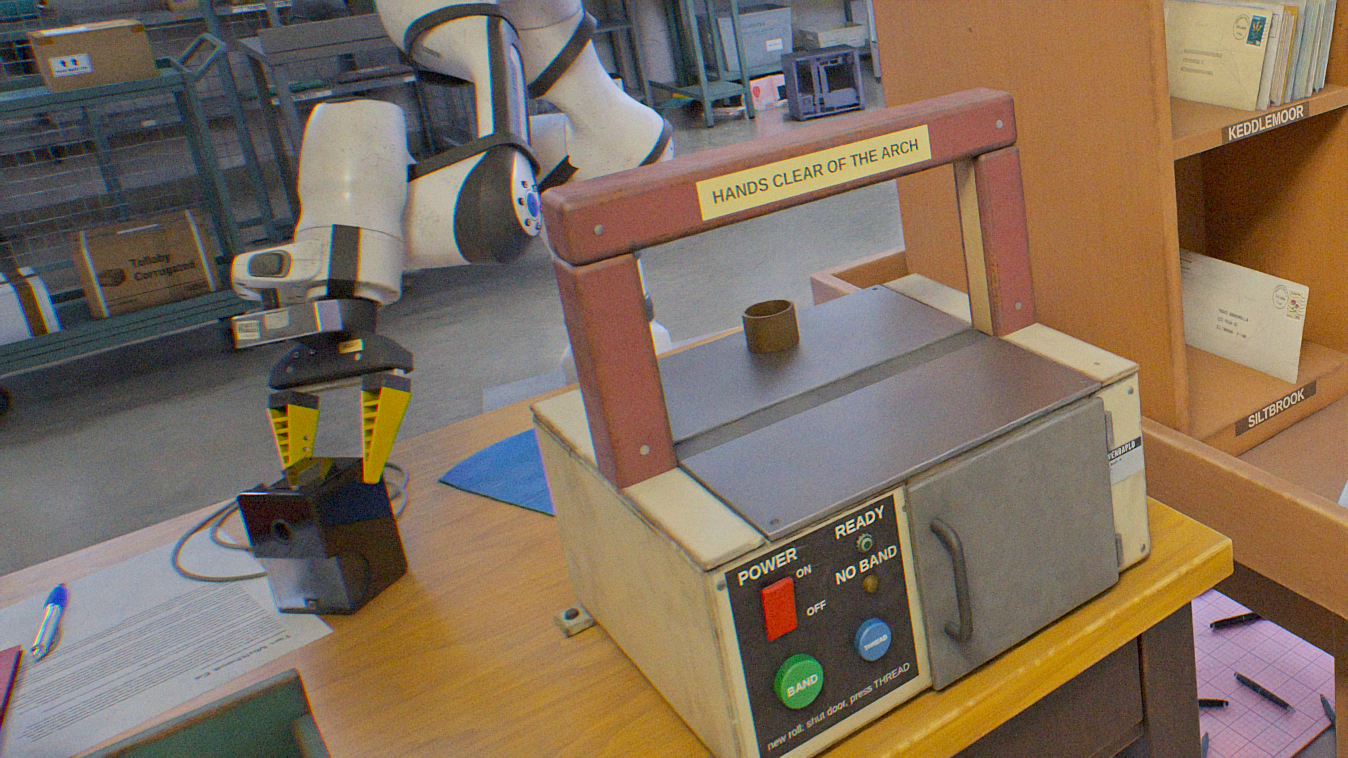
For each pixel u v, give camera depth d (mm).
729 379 1101
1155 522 1207
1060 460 1026
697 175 929
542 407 1073
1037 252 1449
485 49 1347
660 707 995
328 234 1171
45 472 3493
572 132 1727
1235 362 1552
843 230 5125
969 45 1445
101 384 4066
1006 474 988
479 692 1027
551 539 1245
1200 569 1148
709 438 1004
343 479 1132
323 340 1159
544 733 975
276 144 4571
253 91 6155
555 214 875
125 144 6049
